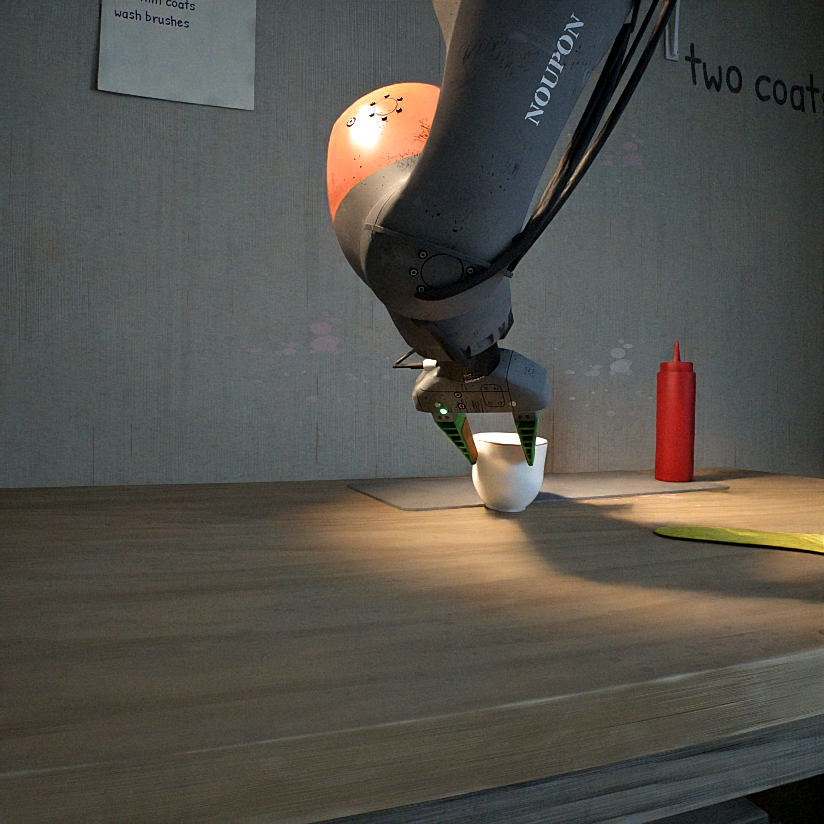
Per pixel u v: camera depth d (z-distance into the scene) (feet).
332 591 1.319
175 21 2.891
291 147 3.075
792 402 4.092
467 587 1.357
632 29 1.338
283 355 3.077
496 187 1.260
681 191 3.796
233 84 2.973
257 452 3.044
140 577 1.395
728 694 0.943
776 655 0.983
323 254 3.131
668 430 3.037
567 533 1.916
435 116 1.219
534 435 2.027
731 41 3.914
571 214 3.560
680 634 1.080
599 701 0.871
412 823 1.029
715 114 3.875
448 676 0.915
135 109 2.853
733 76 3.920
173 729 0.752
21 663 0.925
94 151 2.803
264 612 1.182
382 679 0.903
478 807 1.065
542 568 1.514
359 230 1.409
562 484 2.943
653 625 1.125
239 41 2.983
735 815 3.301
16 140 2.704
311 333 3.117
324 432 3.143
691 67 3.812
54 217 2.757
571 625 1.127
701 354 3.853
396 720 0.785
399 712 0.806
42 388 2.752
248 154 3.013
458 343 1.675
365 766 0.768
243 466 3.024
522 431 2.049
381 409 3.232
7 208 2.698
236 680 0.891
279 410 3.074
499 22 1.146
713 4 3.869
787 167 4.064
